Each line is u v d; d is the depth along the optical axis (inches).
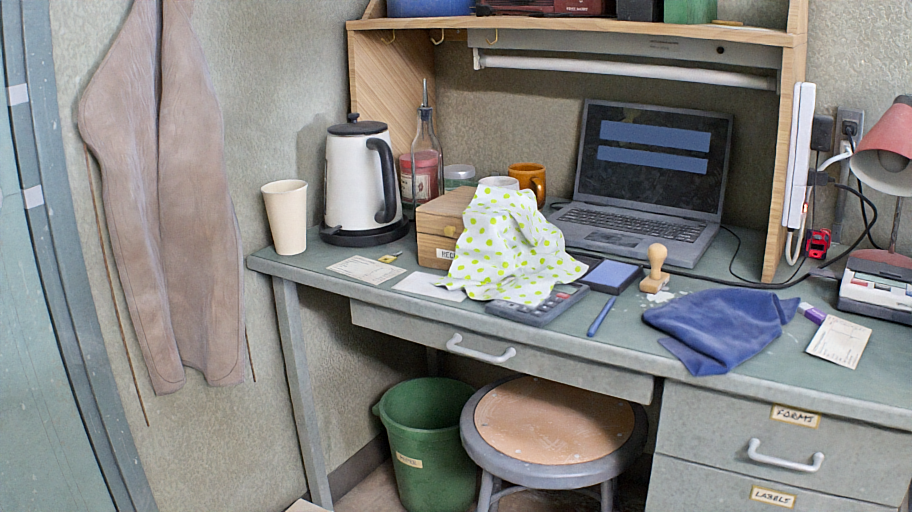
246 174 49.84
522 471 44.14
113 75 35.13
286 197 47.81
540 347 40.10
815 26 46.01
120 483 42.74
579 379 39.41
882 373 31.93
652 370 35.44
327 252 50.24
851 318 38.07
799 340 35.95
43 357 36.80
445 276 45.40
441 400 67.84
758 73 49.71
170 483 47.17
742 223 54.48
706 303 38.67
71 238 37.04
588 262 47.24
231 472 52.93
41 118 33.66
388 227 51.81
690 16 41.57
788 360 33.99
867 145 36.41
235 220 42.56
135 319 40.24
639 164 55.63
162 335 41.60
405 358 73.13
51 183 35.13
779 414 33.32
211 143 39.74
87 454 40.39
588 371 38.91
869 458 31.24
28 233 34.86
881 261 43.62
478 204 46.00
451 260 46.05
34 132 33.50
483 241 43.57
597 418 49.27
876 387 30.75
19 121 32.71
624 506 64.82
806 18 44.93
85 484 40.31
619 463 44.64
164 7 37.13
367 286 44.56
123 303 41.86
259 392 54.76
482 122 64.22
